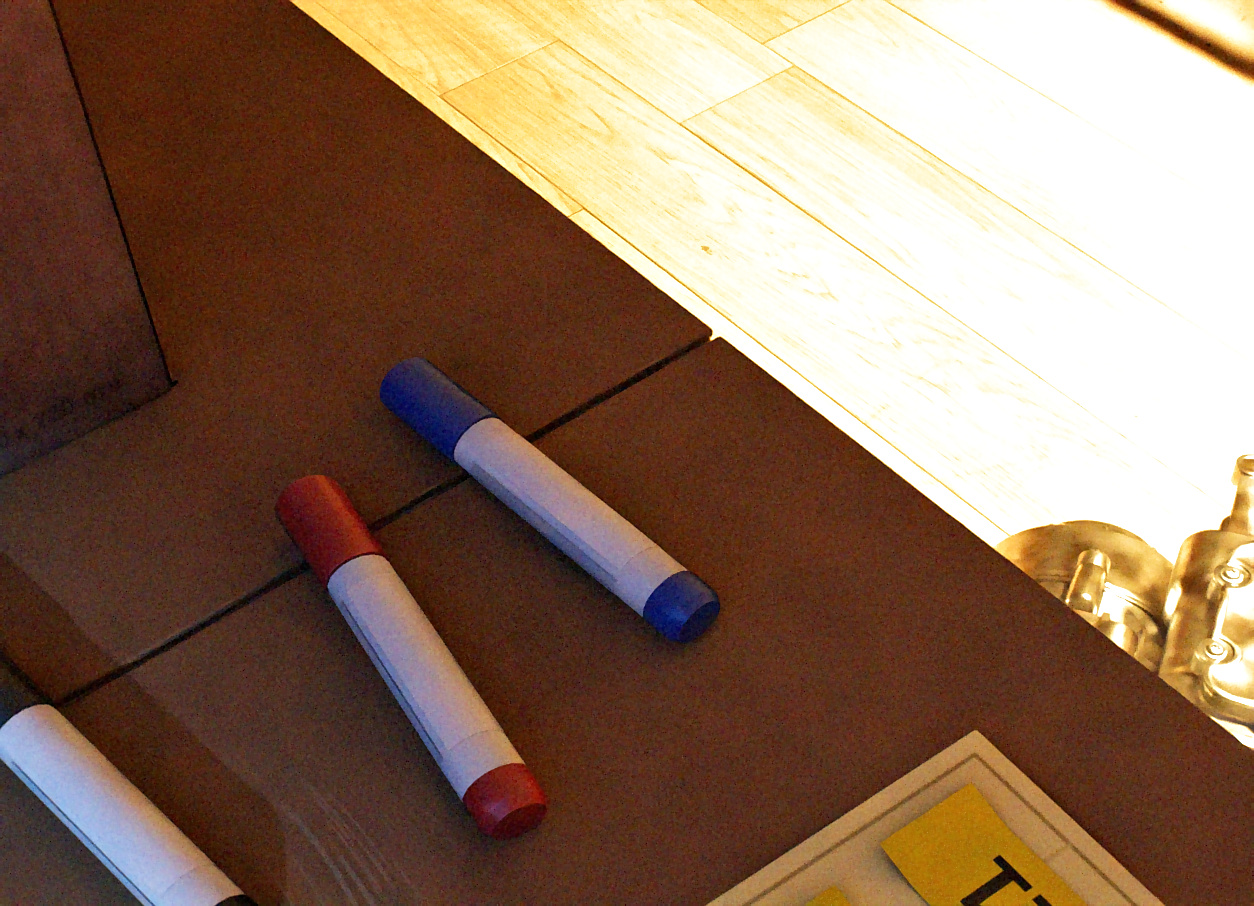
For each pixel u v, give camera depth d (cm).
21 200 48.5
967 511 147.4
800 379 157.5
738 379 57.1
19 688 47.6
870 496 53.9
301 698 49.4
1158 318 162.0
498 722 48.8
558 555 52.5
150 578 52.1
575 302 59.5
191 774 47.8
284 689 49.5
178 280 60.4
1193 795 47.1
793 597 51.5
